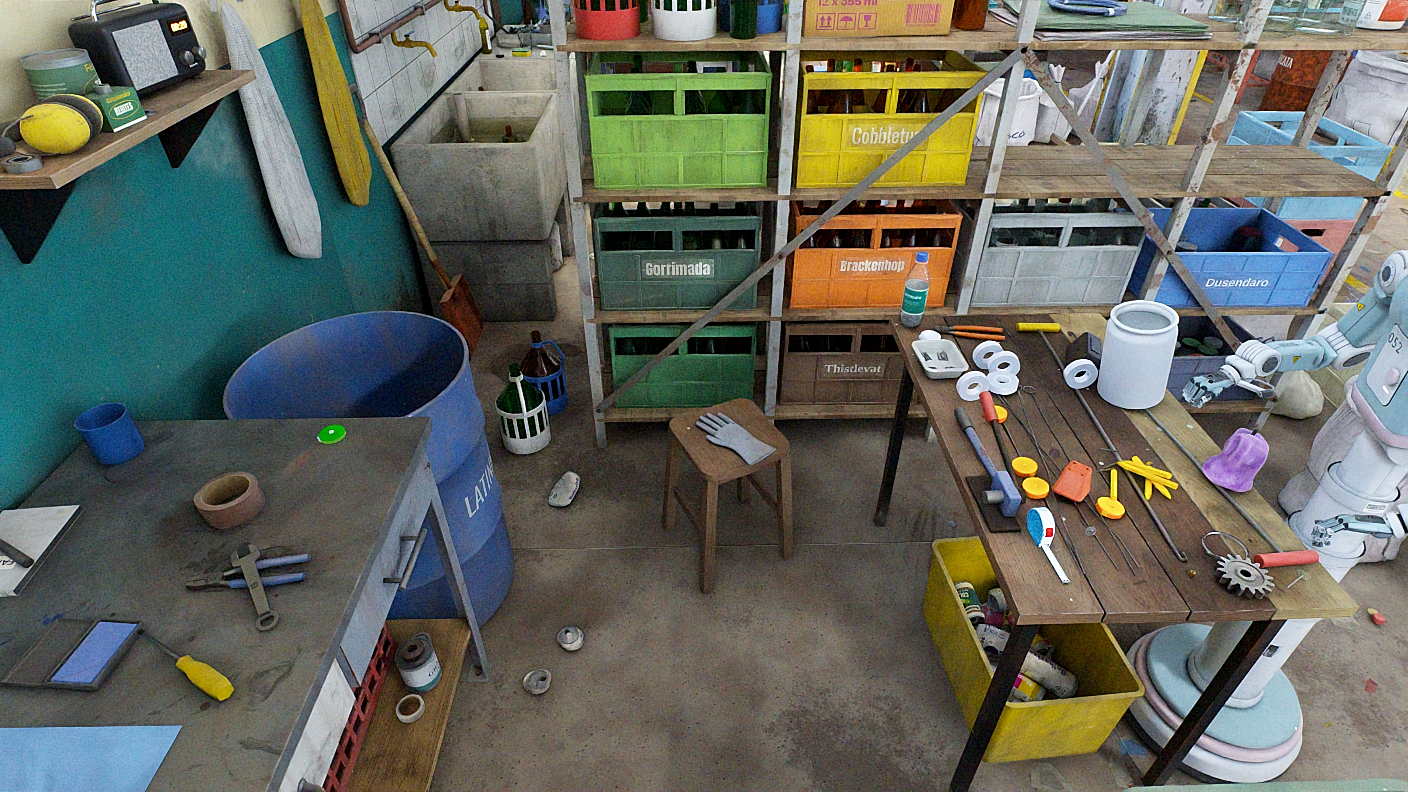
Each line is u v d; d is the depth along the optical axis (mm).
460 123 3584
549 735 1878
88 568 1220
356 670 1206
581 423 2894
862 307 2498
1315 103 2491
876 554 2358
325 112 2422
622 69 6991
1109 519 1445
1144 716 1839
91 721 1005
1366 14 2126
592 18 1960
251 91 1979
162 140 1737
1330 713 1918
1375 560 2288
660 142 2168
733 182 2248
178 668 1058
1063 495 1465
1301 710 1925
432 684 1736
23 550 1232
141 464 1426
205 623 1133
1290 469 2675
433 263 3084
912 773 1799
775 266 2352
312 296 2443
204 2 1907
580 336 3406
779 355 2761
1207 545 1389
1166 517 1448
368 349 2068
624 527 2453
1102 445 1623
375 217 2945
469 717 1917
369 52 2885
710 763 1820
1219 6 4563
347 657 1176
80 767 953
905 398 2142
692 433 2141
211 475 1401
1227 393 2757
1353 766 1806
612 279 2418
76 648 1085
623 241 2618
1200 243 2766
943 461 2713
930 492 2584
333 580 1201
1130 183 2287
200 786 935
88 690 1038
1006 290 2476
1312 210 3297
